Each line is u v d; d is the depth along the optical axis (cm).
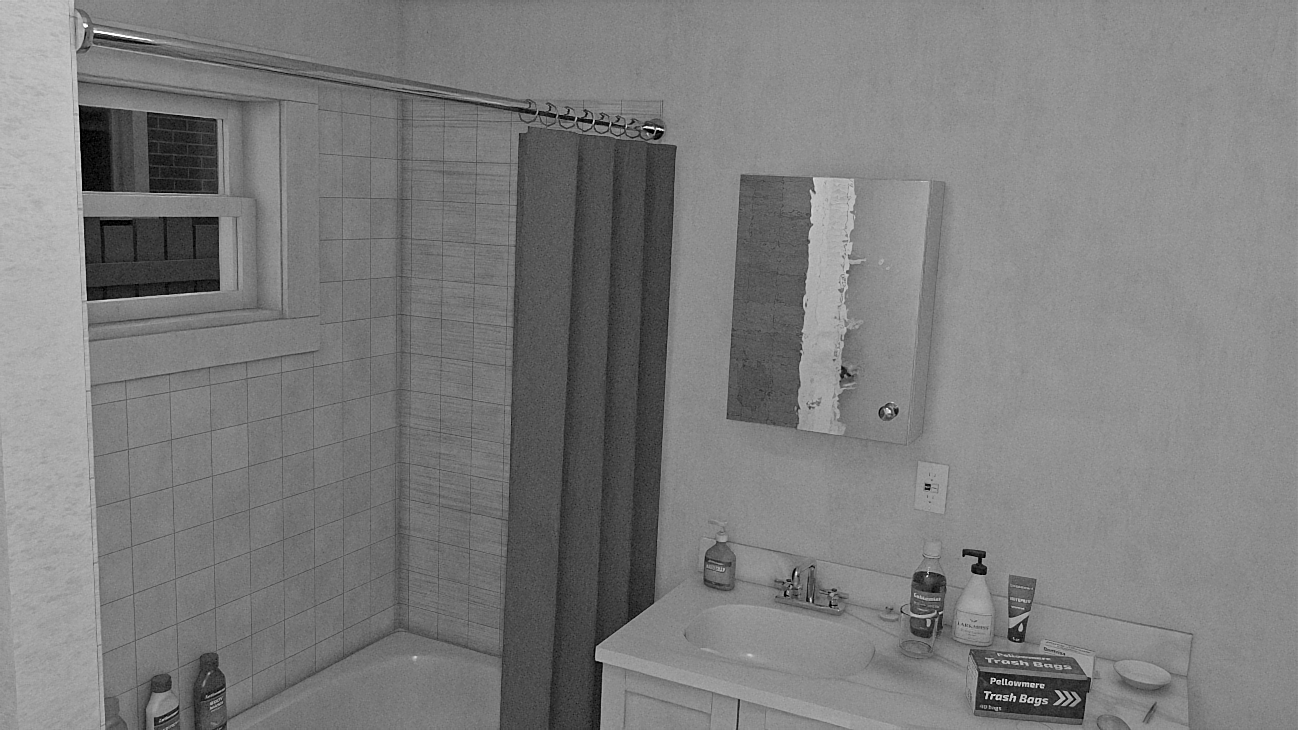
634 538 260.7
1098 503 221.9
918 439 237.2
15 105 114.1
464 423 292.8
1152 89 207.6
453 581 301.8
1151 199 210.2
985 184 223.8
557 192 205.9
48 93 117.3
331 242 270.0
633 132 258.4
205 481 242.4
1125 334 215.4
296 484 268.7
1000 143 221.4
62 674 127.0
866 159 234.4
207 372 239.4
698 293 256.7
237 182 256.2
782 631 242.4
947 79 224.5
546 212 206.6
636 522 259.9
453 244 286.7
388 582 306.5
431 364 295.3
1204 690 217.4
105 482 219.1
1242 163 202.4
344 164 271.0
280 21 247.5
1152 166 209.3
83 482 126.6
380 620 305.2
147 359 223.3
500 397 286.3
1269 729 212.9
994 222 224.0
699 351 258.6
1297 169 198.6
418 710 296.2
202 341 235.6
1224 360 208.1
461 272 286.7
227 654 254.4
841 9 232.6
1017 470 228.5
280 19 247.4
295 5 251.0
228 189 254.3
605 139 218.6
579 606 233.6
